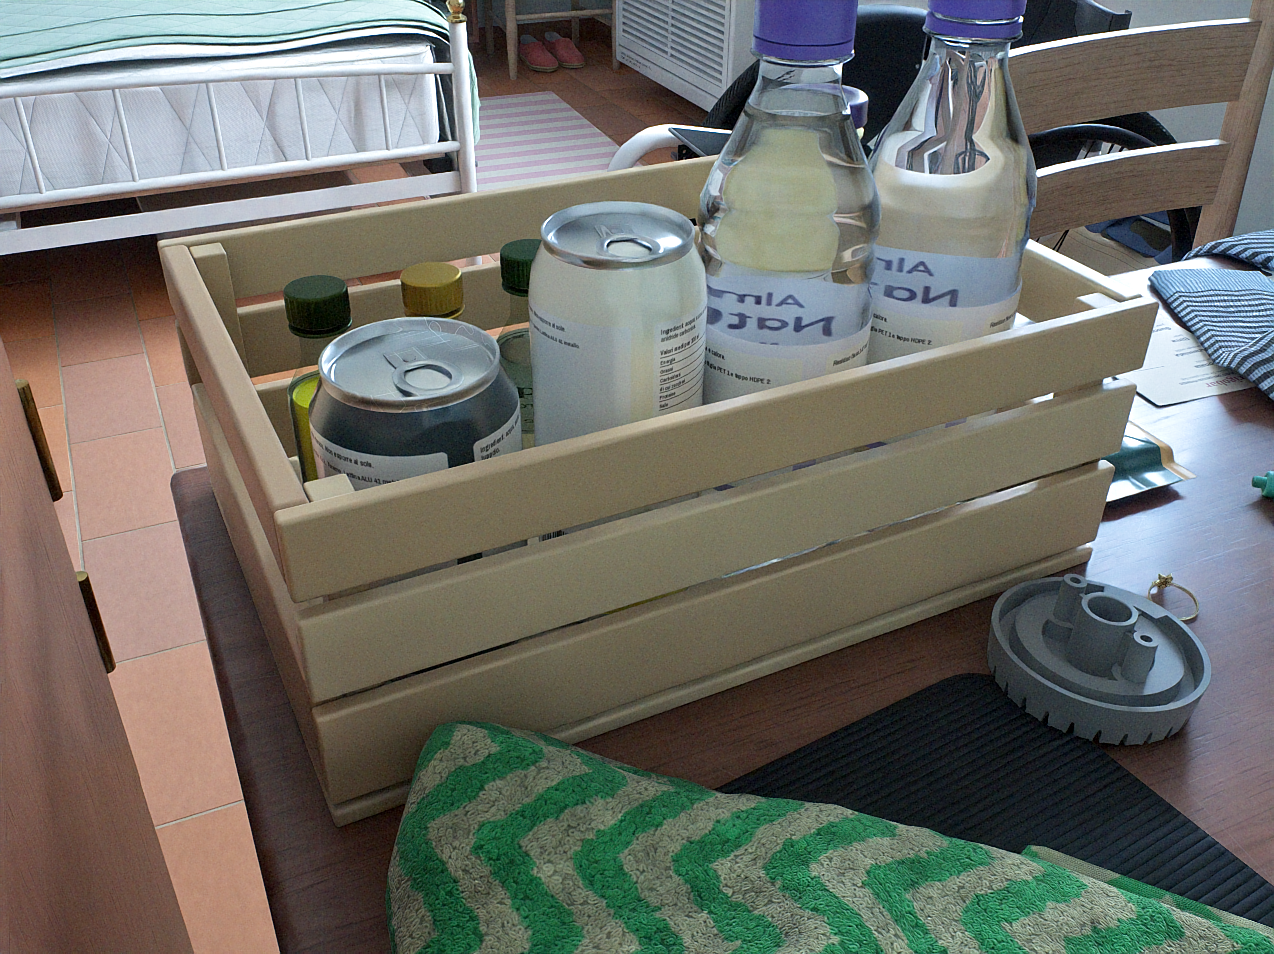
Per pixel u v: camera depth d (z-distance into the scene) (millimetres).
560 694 378
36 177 2011
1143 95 970
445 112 2322
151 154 2094
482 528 330
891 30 1853
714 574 383
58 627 365
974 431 408
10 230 2053
